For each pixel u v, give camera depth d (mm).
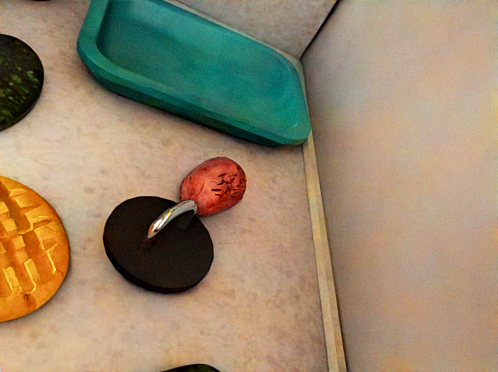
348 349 212
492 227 162
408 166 216
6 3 269
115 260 180
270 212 256
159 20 315
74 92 247
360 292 217
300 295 227
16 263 162
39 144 214
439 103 210
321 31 375
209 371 174
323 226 261
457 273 169
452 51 214
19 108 214
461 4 220
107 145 233
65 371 157
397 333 187
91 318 173
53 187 203
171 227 199
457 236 175
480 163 177
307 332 215
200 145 266
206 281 207
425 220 194
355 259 230
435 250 183
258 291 217
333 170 280
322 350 212
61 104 237
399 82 246
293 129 285
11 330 158
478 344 152
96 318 174
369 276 215
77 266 184
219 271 214
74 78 254
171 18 315
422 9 249
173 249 192
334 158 284
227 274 215
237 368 187
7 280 155
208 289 205
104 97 255
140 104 265
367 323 206
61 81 248
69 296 175
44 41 262
